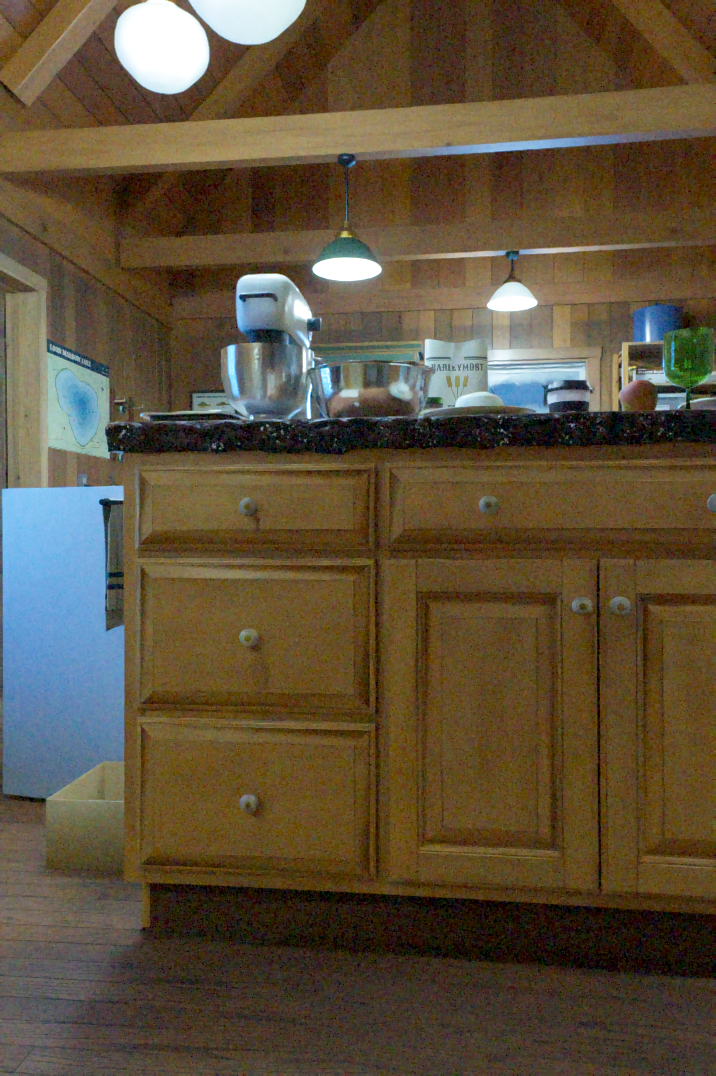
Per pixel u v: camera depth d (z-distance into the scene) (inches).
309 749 55.91
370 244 209.84
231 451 57.26
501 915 58.07
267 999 51.94
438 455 55.43
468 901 58.35
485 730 54.44
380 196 248.65
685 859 53.14
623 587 53.19
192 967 55.75
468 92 245.09
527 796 54.13
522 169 243.33
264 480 56.27
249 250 213.87
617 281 239.09
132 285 226.18
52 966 56.14
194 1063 45.92
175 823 57.16
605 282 239.52
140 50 92.19
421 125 150.76
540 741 54.14
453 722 54.70
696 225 199.77
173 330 257.24
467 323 245.64
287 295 68.49
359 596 55.51
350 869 55.78
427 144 150.65
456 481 54.56
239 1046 47.34
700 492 52.55
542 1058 46.29
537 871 54.05
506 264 244.04
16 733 90.27
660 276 238.52
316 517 55.72
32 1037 48.47
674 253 237.99
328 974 54.78
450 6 245.57
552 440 53.70
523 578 54.00
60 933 60.65
